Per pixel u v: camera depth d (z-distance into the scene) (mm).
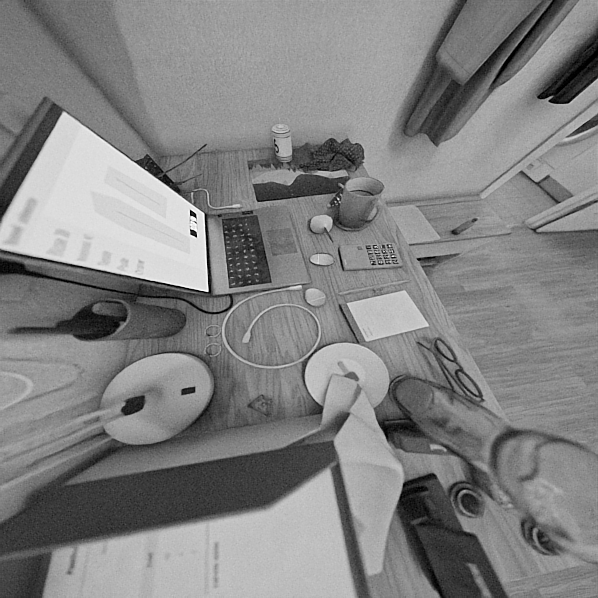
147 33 297
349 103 427
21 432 173
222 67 345
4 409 167
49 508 145
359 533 157
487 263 1187
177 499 137
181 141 459
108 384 253
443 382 260
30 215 141
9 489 160
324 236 369
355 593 142
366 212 324
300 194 418
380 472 208
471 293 1099
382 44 343
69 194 169
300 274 320
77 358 226
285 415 243
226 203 408
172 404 230
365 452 185
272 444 190
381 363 255
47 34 277
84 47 302
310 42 329
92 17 277
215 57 331
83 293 248
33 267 200
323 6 294
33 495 172
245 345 281
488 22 293
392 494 197
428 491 200
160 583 143
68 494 157
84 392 225
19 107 219
